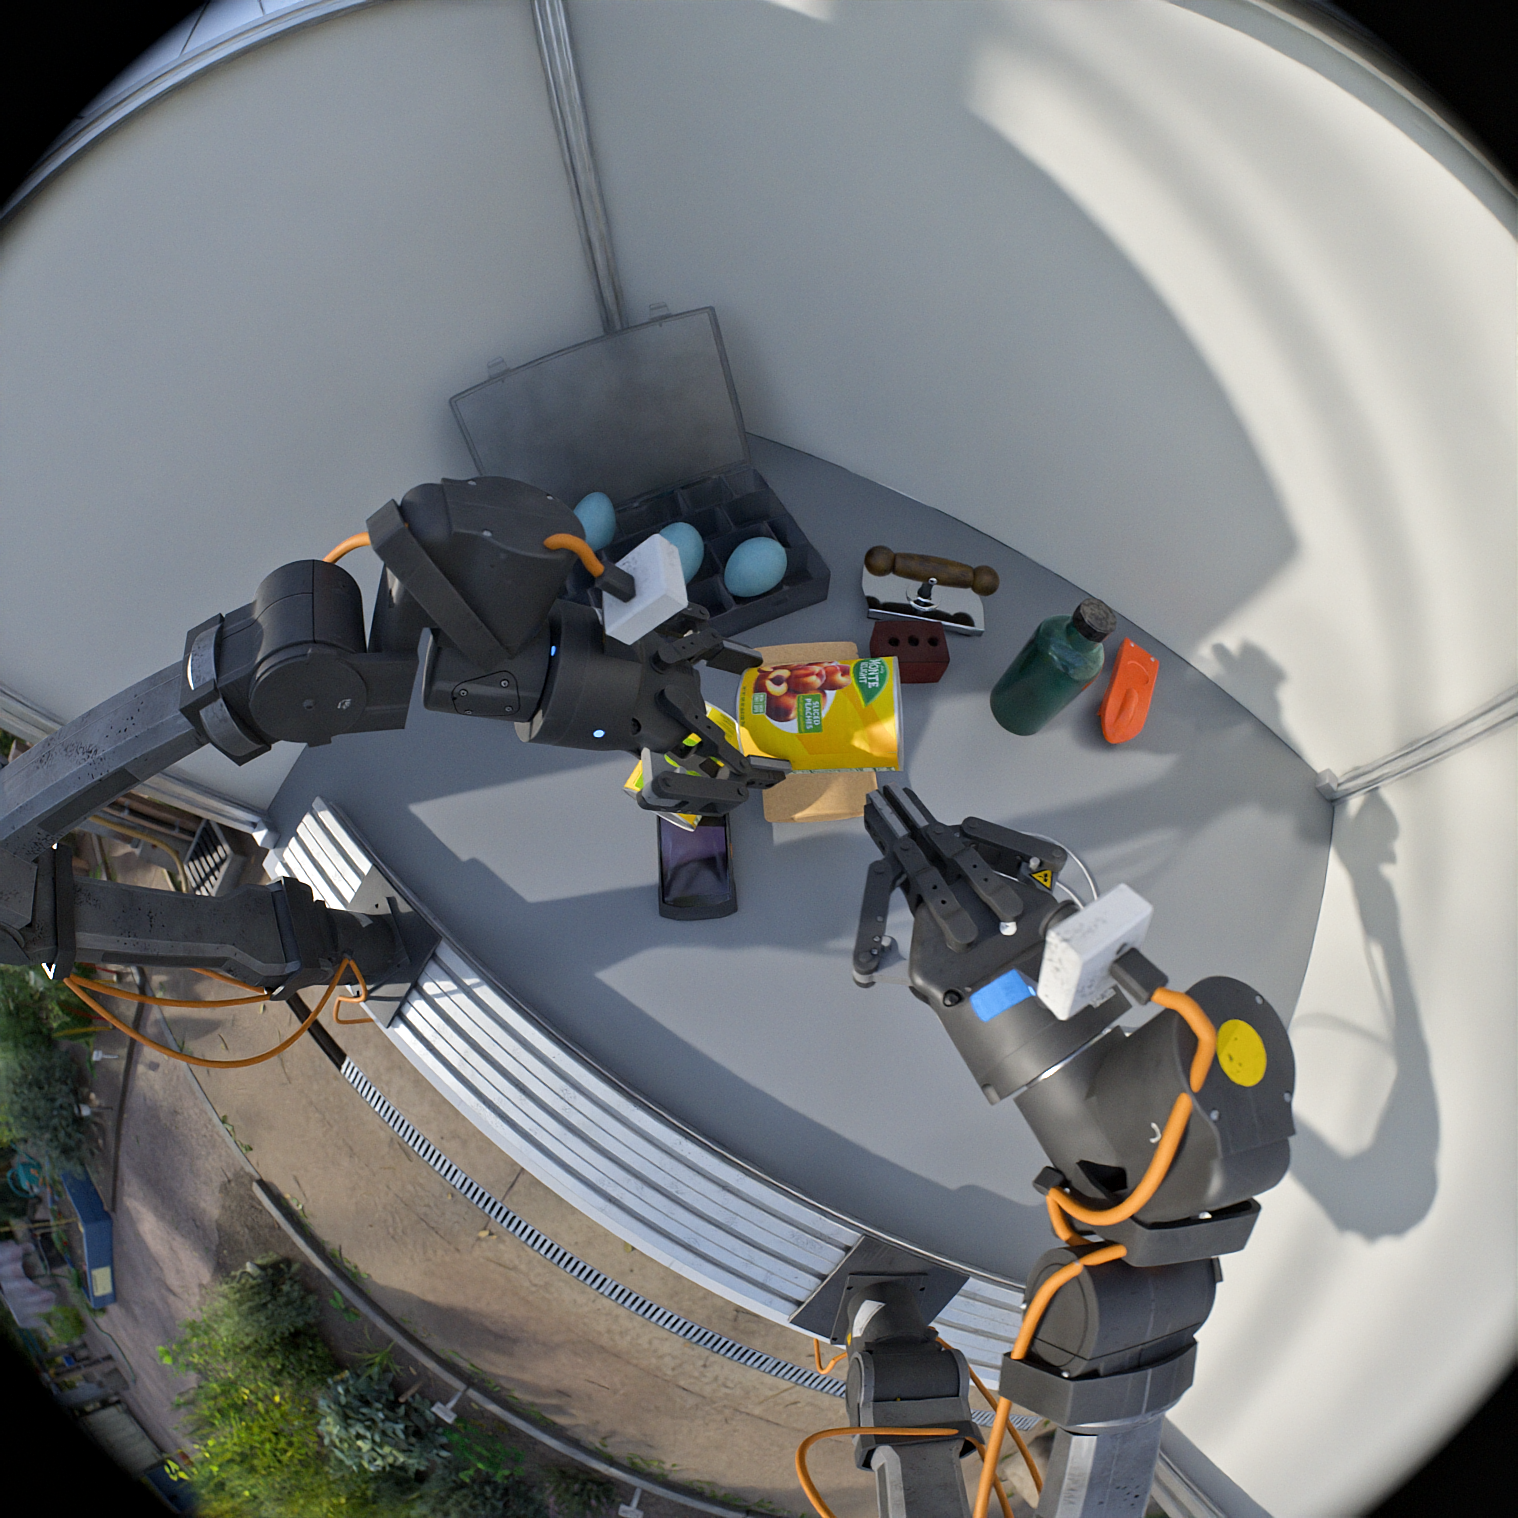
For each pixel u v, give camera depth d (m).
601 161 0.349
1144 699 0.528
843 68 0.183
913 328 0.441
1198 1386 0.160
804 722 0.324
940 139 0.227
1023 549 0.631
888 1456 0.138
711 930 0.495
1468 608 0.202
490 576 0.167
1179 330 0.273
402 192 0.236
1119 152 0.159
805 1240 0.359
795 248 0.408
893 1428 0.153
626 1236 0.392
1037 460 0.504
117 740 0.102
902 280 0.393
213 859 1.231
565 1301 0.898
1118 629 0.601
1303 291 0.156
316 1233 0.880
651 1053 0.456
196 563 0.312
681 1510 0.540
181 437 0.224
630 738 0.265
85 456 0.133
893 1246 0.351
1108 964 0.141
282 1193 0.914
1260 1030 0.110
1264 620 0.447
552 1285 0.915
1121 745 0.548
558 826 0.530
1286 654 0.453
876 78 0.185
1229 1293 0.233
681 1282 0.937
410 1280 0.869
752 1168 0.405
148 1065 0.985
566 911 0.501
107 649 0.243
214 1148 0.922
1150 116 0.112
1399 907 0.321
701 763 0.310
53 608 0.163
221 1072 1.038
